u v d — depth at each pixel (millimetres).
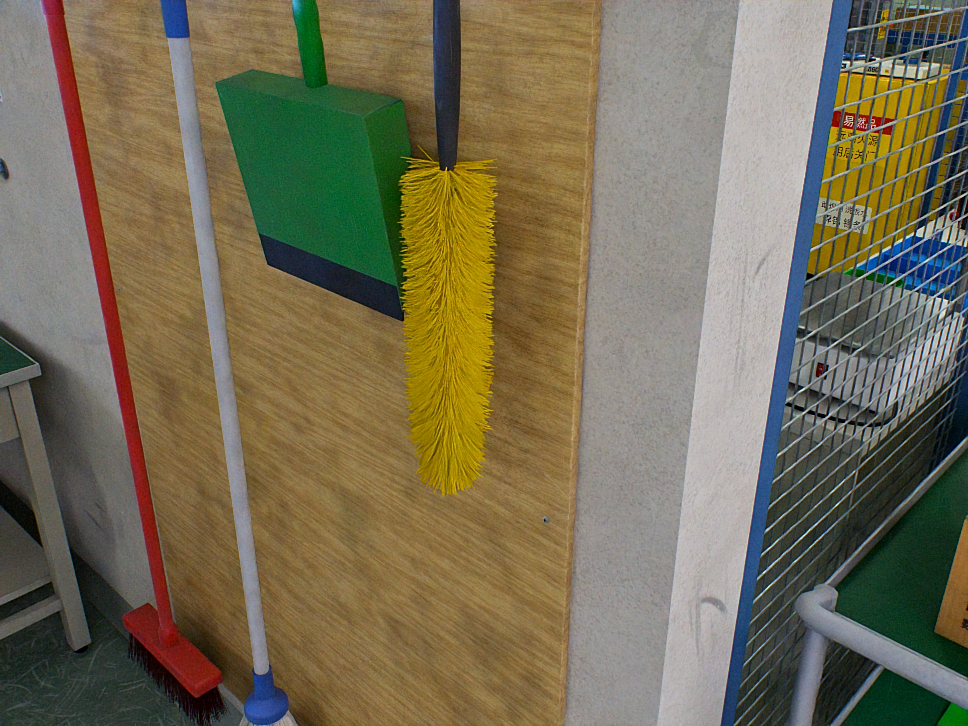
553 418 916
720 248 756
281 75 963
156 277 1444
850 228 998
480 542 1069
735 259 781
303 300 1168
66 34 1258
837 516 1284
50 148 1604
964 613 1021
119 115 1355
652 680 959
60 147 1573
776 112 754
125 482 1882
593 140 785
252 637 1423
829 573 1427
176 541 1749
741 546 996
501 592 1071
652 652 945
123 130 1362
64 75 1272
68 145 1548
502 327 926
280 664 1590
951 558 1175
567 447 915
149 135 1311
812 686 1117
